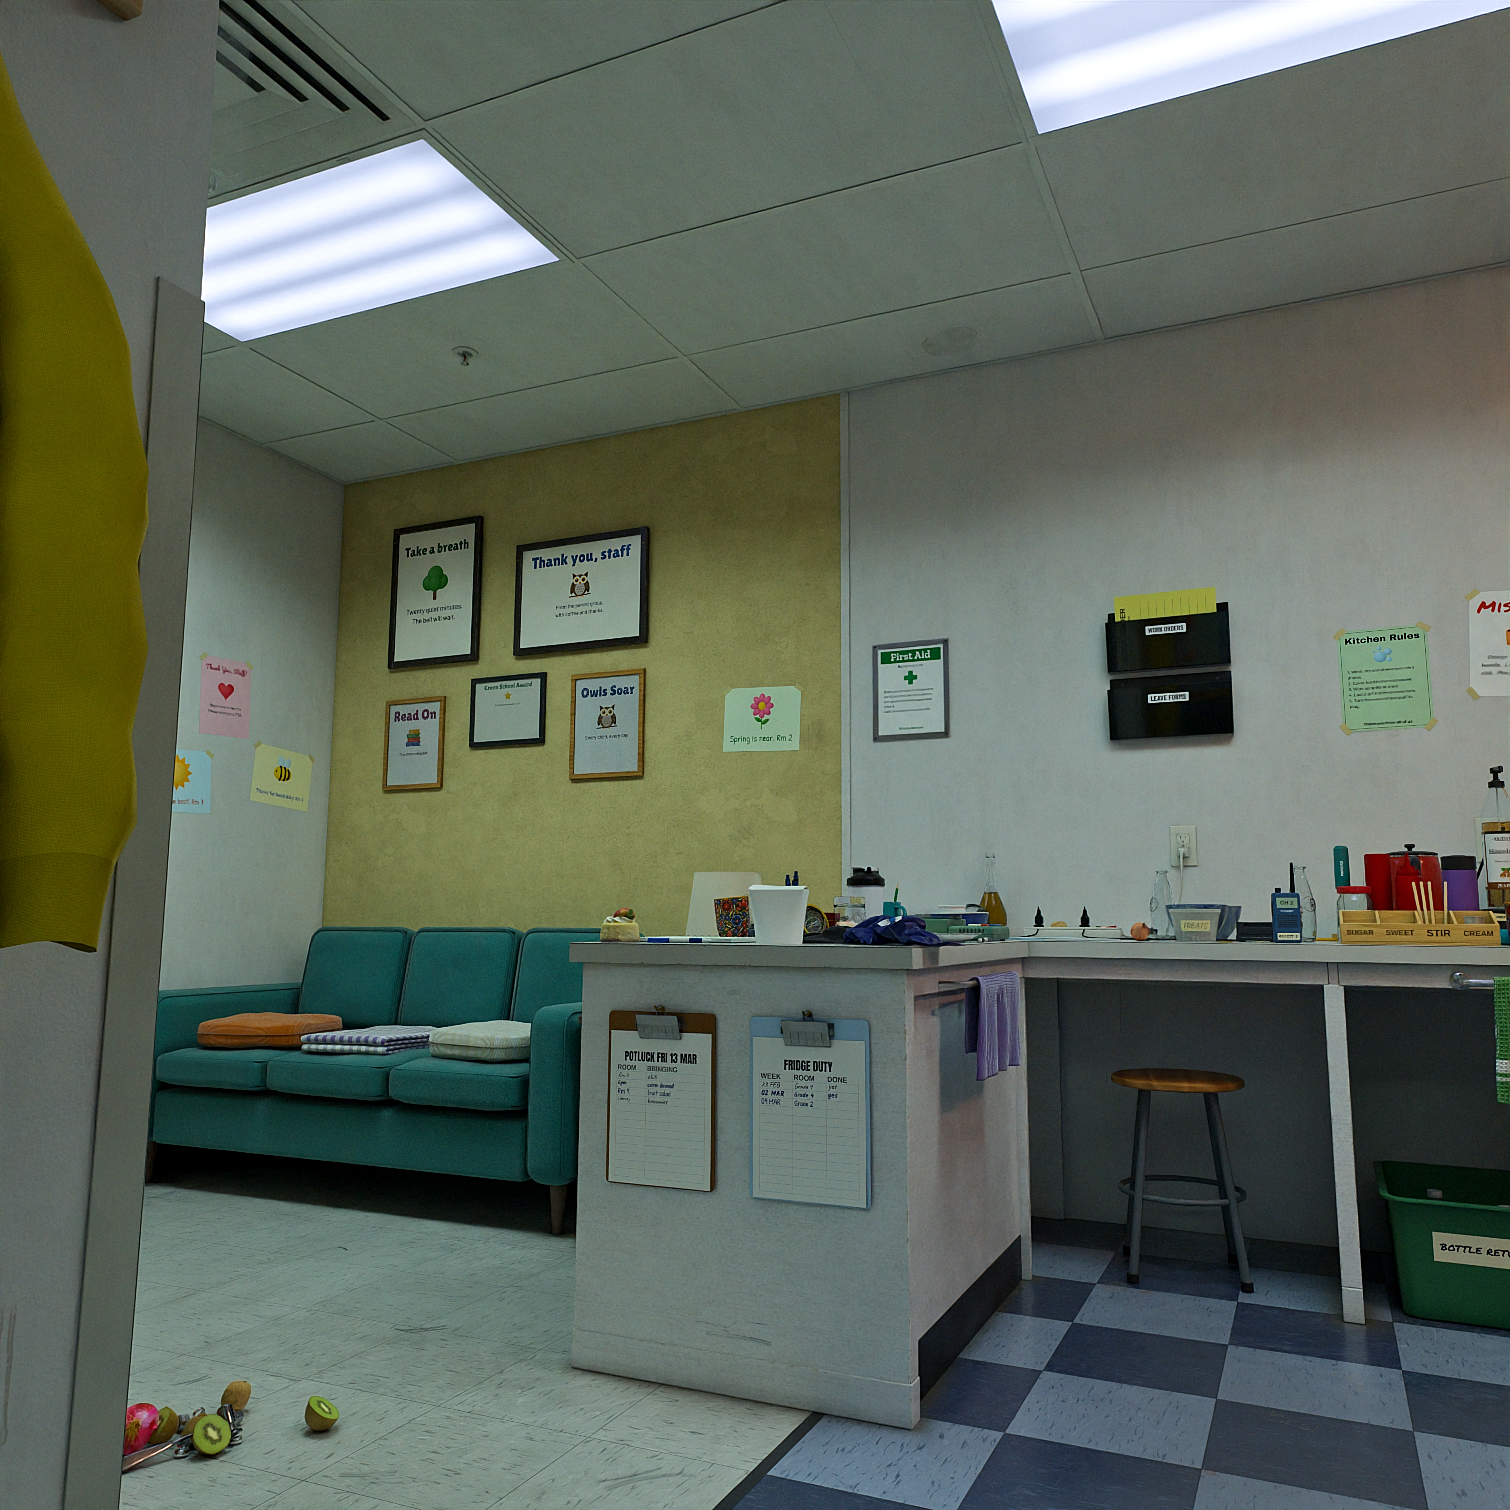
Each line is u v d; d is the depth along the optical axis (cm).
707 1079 222.8
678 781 414.4
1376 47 246.7
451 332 367.5
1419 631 326.1
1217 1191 330.0
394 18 240.6
